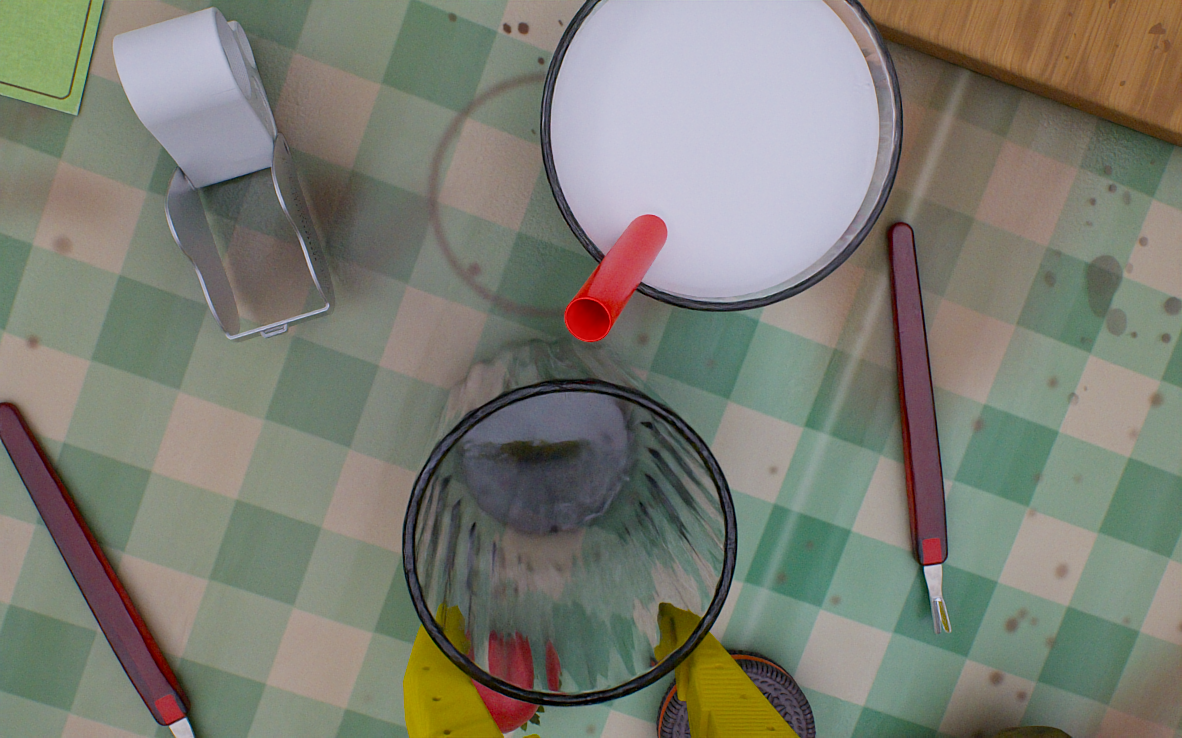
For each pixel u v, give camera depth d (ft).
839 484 1.065
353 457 1.023
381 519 1.032
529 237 1.015
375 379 1.017
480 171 1.004
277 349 1.007
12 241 0.977
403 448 1.026
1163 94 0.995
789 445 1.057
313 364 1.011
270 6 0.974
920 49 1.008
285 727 1.046
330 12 0.978
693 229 0.728
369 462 1.025
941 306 1.054
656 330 1.034
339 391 1.016
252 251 0.995
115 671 1.027
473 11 0.988
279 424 1.014
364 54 0.985
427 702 0.704
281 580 1.030
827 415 1.057
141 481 1.010
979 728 1.105
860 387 1.056
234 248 0.994
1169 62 0.992
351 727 1.052
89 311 0.989
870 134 0.730
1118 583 1.101
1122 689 1.114
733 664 0.745
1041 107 1.041
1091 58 0.985
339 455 1.022
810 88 0.724
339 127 0.990
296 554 1.029
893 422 1.063
